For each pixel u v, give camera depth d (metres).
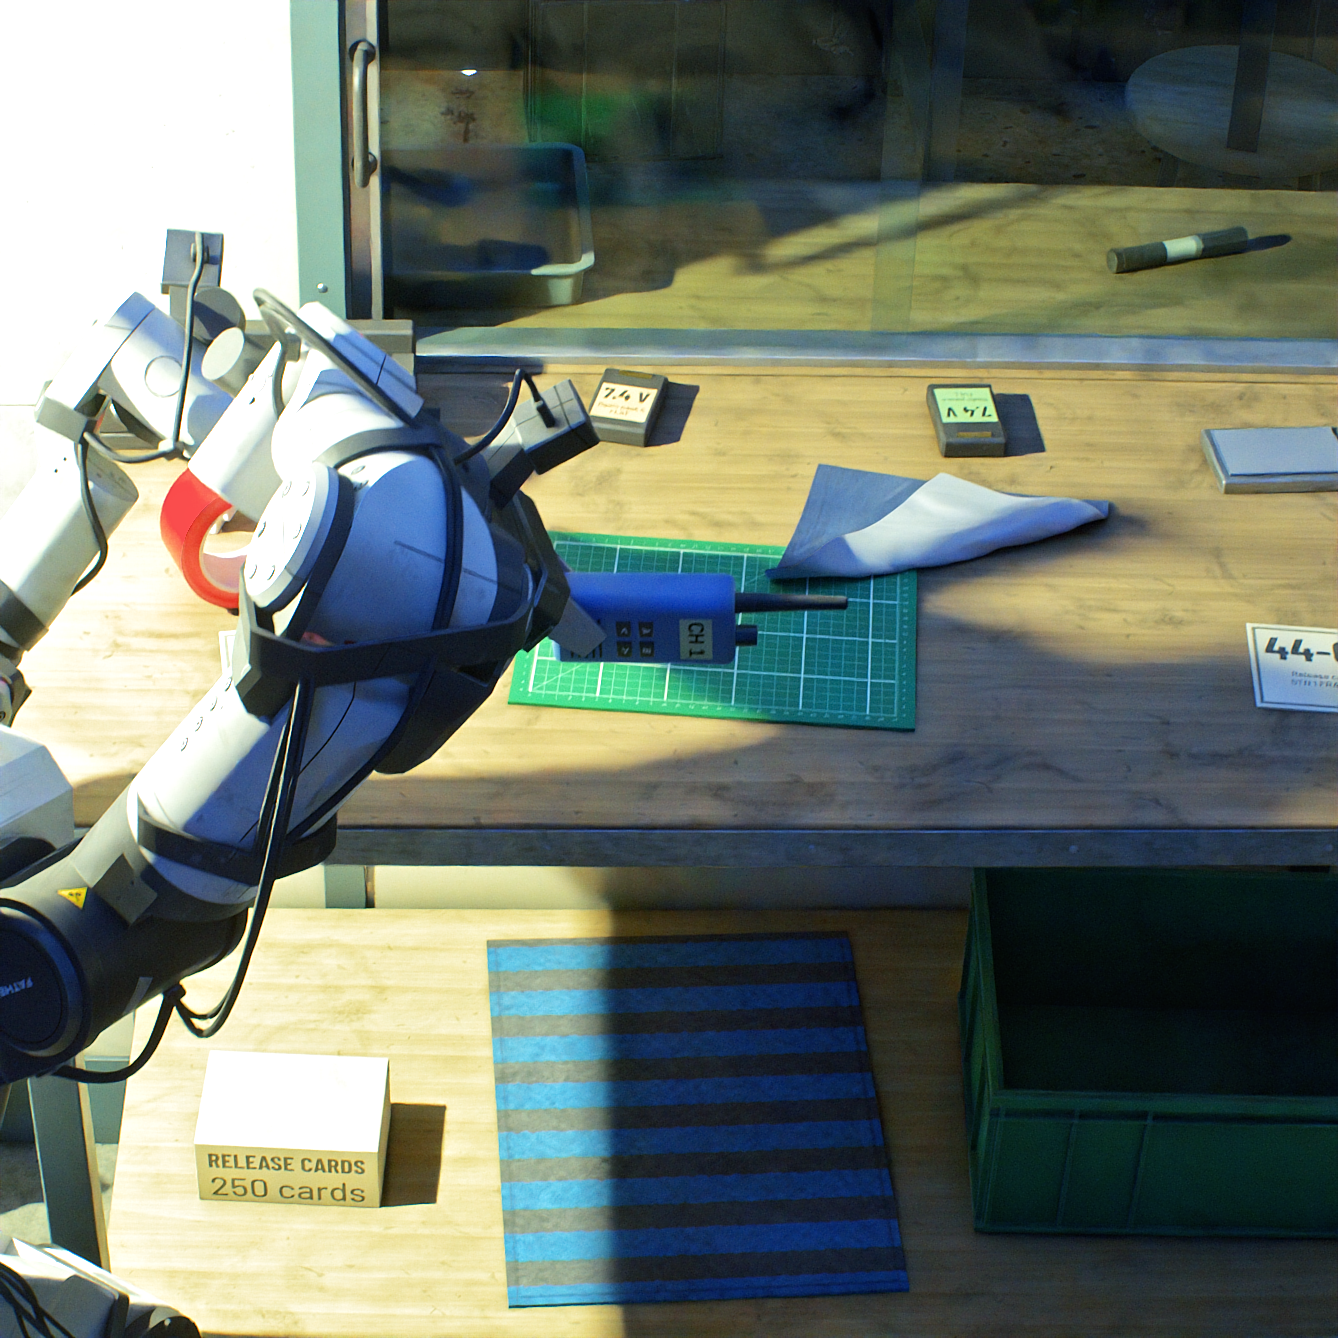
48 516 2.091
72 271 2.646
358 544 1.554
